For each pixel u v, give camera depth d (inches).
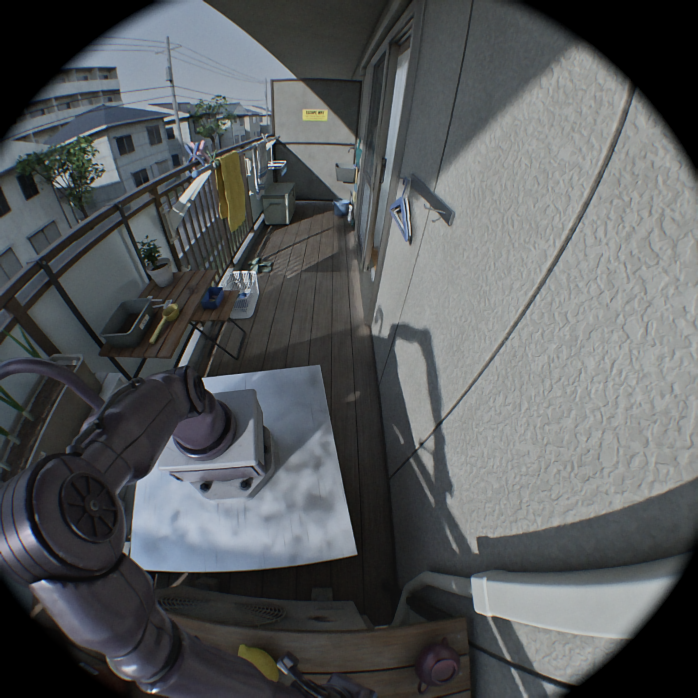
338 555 19.06
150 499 20.17
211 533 19.19
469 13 12.16
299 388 29.97
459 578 17.47
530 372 14.86
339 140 123.58
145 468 7.11
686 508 4.11
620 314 8.30
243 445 18.25
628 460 7.38
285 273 97.32
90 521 3.43
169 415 10.06
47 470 3.13
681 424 5.15
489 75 13.73
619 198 7.24
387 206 51.16
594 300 9.77
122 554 4.07
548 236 12.52
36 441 15.78
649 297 6.71
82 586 2.61
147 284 44.36
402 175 43.12
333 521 20.98
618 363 8.47
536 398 14.16
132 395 8.33
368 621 26.60
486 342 20.26
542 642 8.28
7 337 16.67
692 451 4.48
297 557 18.73
